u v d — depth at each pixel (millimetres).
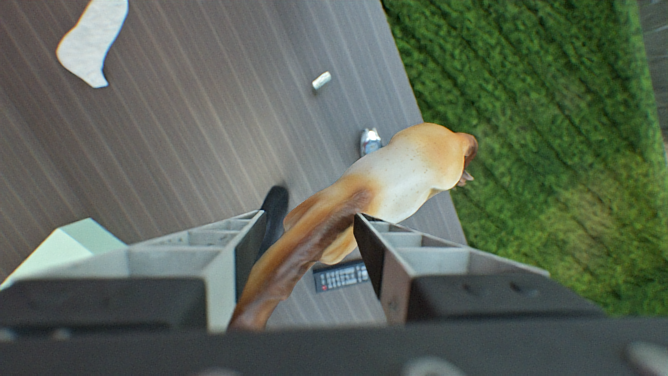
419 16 1328
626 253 1746
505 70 1433
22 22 445
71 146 484
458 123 1446
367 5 513
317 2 500
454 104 1425
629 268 1760
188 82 493
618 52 1505
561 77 1483
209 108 505
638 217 1712
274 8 492
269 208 416
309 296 595
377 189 138
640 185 1673
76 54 456
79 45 458
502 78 1438
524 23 1405
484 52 1383
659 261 1795
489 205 1552
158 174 512
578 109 1529
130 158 500
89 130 484
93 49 462
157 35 474
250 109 515
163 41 477
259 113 518
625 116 1578
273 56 505
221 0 479
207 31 484
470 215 1546
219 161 523
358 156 558
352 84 533
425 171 143
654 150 1645
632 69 1534
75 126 480
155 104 491
